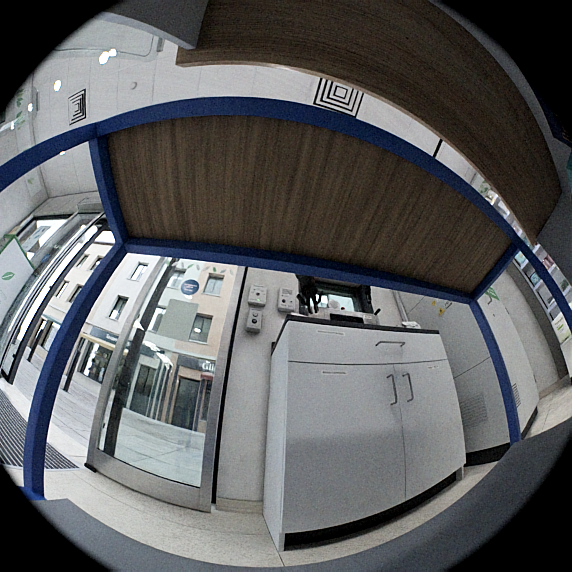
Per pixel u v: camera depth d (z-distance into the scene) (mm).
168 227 434
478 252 415
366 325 833
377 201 366
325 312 1253
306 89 1302
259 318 1161
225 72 1119
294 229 440
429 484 340
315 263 481
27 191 1094
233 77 1181
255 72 1149
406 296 1489
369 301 1013
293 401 569
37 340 1850
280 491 374
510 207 252
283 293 1342
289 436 488
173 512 326
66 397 1344
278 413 633
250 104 212
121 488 325
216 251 453
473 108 129
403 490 344
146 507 282
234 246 474
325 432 510
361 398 605
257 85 1277
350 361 702
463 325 843
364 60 141
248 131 275
